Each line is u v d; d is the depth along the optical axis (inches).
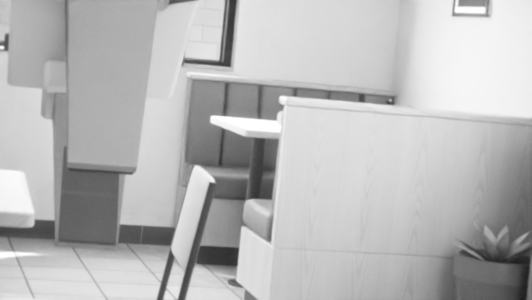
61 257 260.85
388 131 213.40
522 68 234.10
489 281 201.90
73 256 263.21
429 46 276.28
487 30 249.31
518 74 235.45
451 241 217.96
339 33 291.87
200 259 267.89
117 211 16.68
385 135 213.35
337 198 212.43
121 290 234.54
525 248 221.32
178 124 285.15
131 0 14.96
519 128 218.90
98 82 14.70
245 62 287.38
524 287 203.05
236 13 288.36
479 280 202.54
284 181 210.01
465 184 217.56
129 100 14.72
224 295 238.93
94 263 257.85
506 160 218.91
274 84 283.93
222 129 282.07
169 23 17.12
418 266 216.98
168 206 286.40
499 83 242.67
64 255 263.34
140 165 284.03
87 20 14.82
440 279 218.16
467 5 257.71
